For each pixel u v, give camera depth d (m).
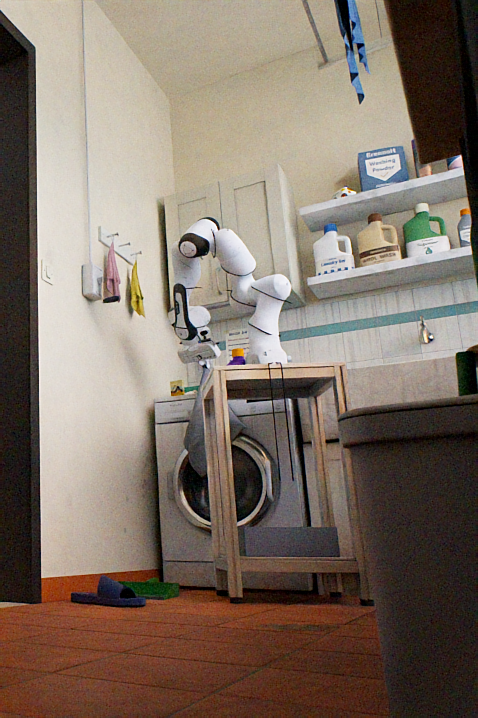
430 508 0.558
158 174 3.891
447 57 0.760
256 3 3.485
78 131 3.092
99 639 1.467
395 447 0.582
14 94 2.772
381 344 3.278
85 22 3.335
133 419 3.139
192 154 4.073
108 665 1.162
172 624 1.739
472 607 0.529
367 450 0.597
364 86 3.581
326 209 3.326
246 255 2.673
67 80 3.073
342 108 3.623
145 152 3.768
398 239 3.337
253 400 2.977
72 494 2.589
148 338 3.424
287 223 3.410
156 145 3.933
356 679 1.049
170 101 4.236
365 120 3.542
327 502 2.664
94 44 3.389
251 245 3.441
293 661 1.206
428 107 0.848
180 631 1.605
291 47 3.794
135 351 3.268
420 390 2.648
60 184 2.872
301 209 3.387
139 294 3.242
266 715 0.828
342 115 3.615
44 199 2.738
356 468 0.610
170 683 1.017
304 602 2.382
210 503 2.735
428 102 0.838
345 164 3.554
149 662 1.194
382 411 0.587
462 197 3.206
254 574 2.836
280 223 3.372
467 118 0.793
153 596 2.508
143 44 3.774
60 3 3.128
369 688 0.985
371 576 0.590
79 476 2.652
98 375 2.910
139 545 3.003
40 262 2.640
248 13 3.551
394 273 3.142
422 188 3.126
